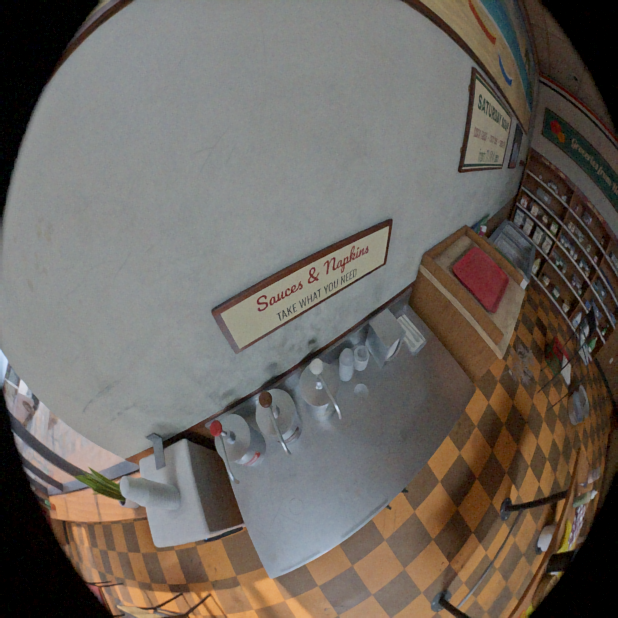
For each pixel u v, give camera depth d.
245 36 0.166
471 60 0.340
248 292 0.443
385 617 0.496
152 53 0.099
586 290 1.043
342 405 0.777
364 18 0.208
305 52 0.227
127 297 0.272
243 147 0.284
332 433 0.712
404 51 0.282
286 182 0.367
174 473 0.461
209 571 0.714
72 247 0.140
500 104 0.555
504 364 1.587
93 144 0.105
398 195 0.566
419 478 1.181
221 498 0.562
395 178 0.518
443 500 1.022
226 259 0.383
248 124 0.265
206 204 0.300
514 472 0.906
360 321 0.867
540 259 2.191
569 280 1.474
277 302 0.513
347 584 0.746
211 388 0.563
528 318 1.869
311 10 0.173
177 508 0.384
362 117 0.360
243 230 0.372
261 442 0.644
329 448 0.678
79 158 0.093
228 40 0.158
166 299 0.338
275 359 0.671
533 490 0.676
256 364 0.628
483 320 0.656
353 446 0.676
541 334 1.665
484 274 0.842
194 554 0.778
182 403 0.518
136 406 0.400
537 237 1.977
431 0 0.169
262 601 0.629
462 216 0.968
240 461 0.520
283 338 0.633
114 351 0.290
